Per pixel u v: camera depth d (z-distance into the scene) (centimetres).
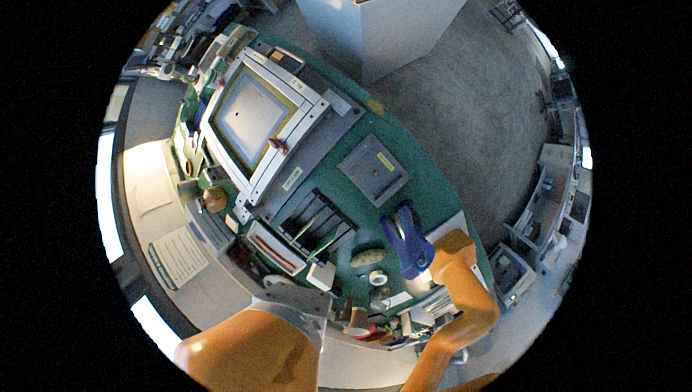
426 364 7.0
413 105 92.0
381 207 33.4
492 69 63.3
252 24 81.1
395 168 30.5
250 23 79.2
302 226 35.0
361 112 27.9
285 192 33.9
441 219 32.1
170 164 35.7
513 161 82.3
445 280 23.5
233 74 23.2
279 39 26.1
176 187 35.3
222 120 27.9
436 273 26.5
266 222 38.9
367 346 42.5
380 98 94.4
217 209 35.7
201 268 29.0
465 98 81.9
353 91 28.4
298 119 23.9
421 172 30.4
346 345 40.9
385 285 39.1
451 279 21.7
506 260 74.1
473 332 7.5
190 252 28.9
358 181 32.1
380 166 30.8
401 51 60.8
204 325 13.0
